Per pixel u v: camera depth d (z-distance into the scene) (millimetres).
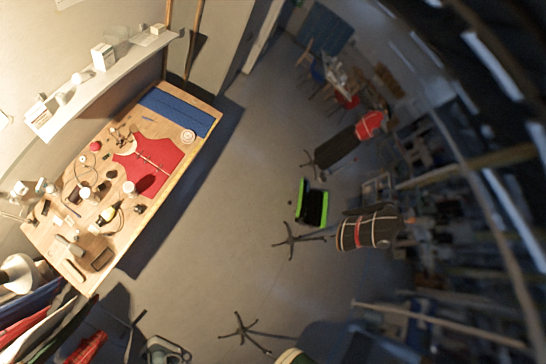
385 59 1909
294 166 2228
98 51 684
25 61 512
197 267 1726
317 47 3514
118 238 991
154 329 1446
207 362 1253
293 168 2215
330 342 1089
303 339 1231
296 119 2586
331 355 962
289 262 1723
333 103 2964
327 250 1748
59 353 1196
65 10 495
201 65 1921
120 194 1090
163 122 1299
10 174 752
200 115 1336
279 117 2560
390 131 3008
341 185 2147
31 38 468
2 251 914
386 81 2196
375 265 1506
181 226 1890
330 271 1617
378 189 1642
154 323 1475
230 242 1832
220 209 1972
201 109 1365
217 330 1436
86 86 740
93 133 1245
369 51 2244
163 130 1273
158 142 1230
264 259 1752
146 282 1651
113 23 747
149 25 972
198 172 2132
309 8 2899
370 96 2891
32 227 973
